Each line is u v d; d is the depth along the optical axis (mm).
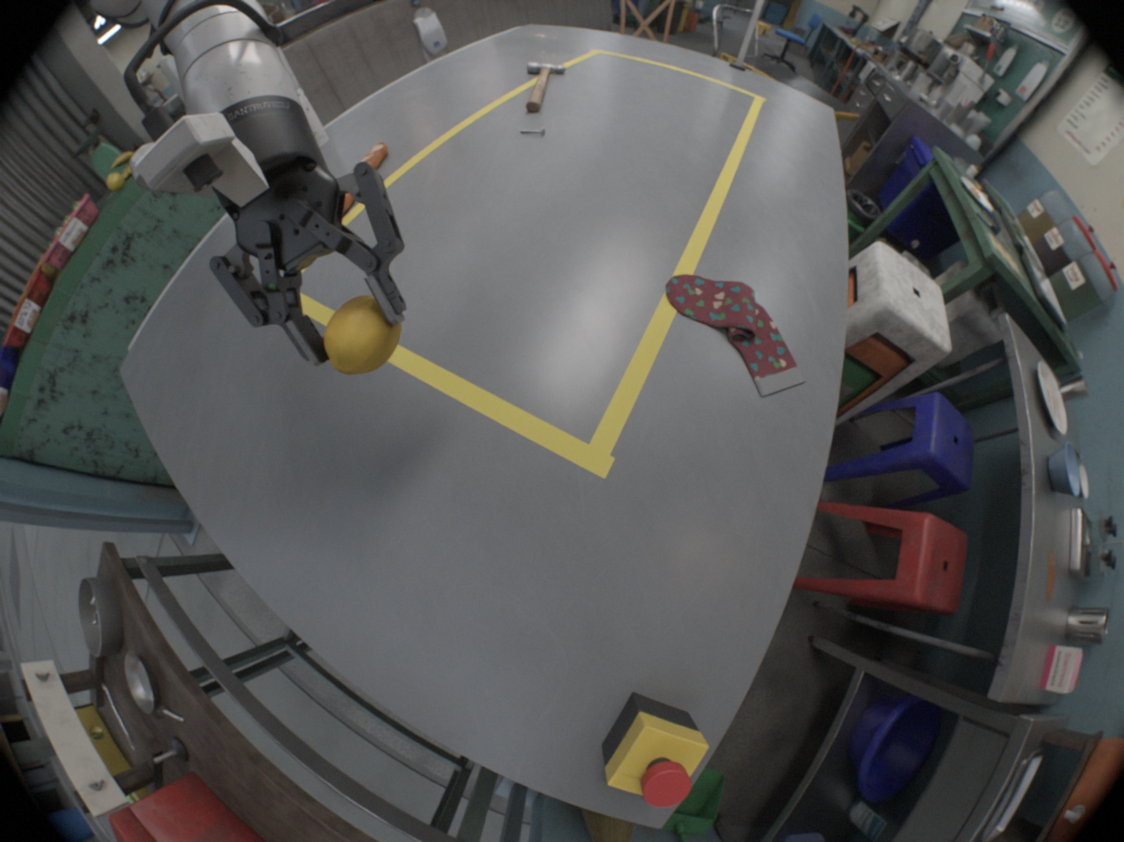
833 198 450
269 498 282
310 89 742
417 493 289
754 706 809
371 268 167
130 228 445
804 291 371
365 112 533
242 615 842
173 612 257
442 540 278
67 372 374
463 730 226
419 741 633
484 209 401
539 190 414
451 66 611
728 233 397
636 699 227
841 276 385
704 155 460
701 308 352
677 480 297
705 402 320
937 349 464
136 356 339
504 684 241
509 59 615
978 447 769
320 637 244
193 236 686
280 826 138
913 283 498
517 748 222
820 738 748
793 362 334
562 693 240
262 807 143
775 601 263
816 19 1718
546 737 227
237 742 173
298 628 245
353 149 474
